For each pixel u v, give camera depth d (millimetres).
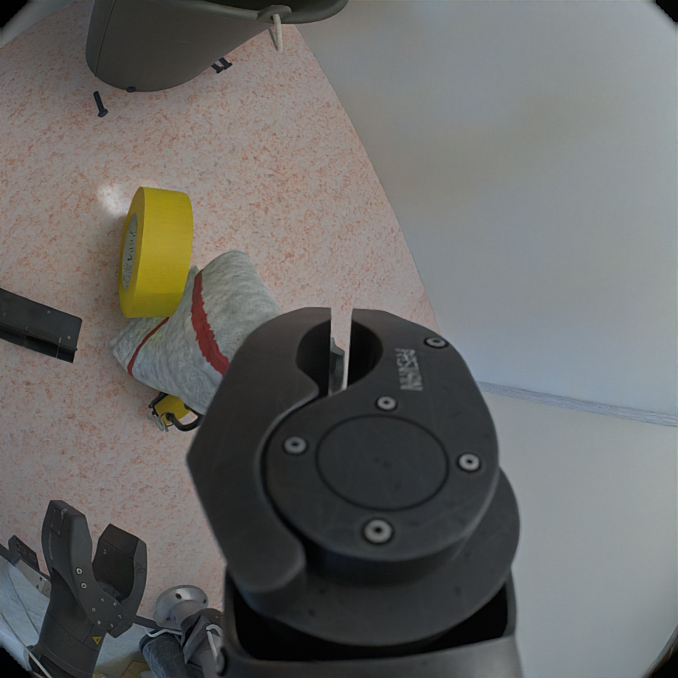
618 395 634
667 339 444
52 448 278
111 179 302
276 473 54
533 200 484
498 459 58
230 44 242
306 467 56
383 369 86
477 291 721
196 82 344
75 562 158
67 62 187
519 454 752
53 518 183
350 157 583
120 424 351
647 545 376
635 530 428
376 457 59
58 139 231
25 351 252
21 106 164
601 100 271
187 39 194
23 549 177
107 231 314
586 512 545
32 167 216
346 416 69
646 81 181
